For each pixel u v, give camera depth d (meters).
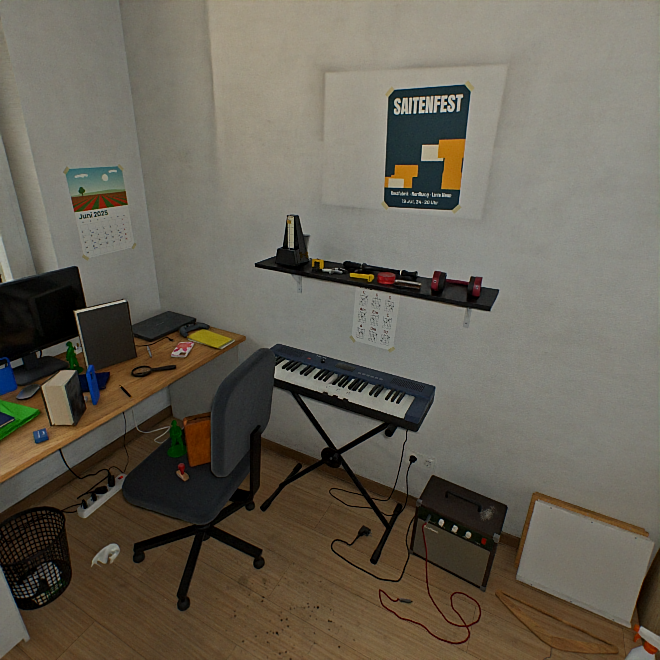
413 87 1.524
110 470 2.354
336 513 2.132
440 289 1.553
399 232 1.732
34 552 1.785
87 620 1.623
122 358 1.978
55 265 2.000
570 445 1.704
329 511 2.142
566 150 1.378
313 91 1.698
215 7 1.769
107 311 1.862
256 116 1.853
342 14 1.551
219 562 1.864
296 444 2.450
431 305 1.776
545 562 1.791
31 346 1.809
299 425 2.385
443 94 1.486
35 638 1.560
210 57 1.859
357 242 1.835
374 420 2.125
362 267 1.789
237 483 1.709
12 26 1.641
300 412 2.347
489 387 1.780
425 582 1.810
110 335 1.903
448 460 2.001
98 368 1.906
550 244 1.492
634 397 1.535
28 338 1.791
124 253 2.293
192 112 2.001
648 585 1.675
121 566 1.831
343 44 1.585
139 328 2.280
